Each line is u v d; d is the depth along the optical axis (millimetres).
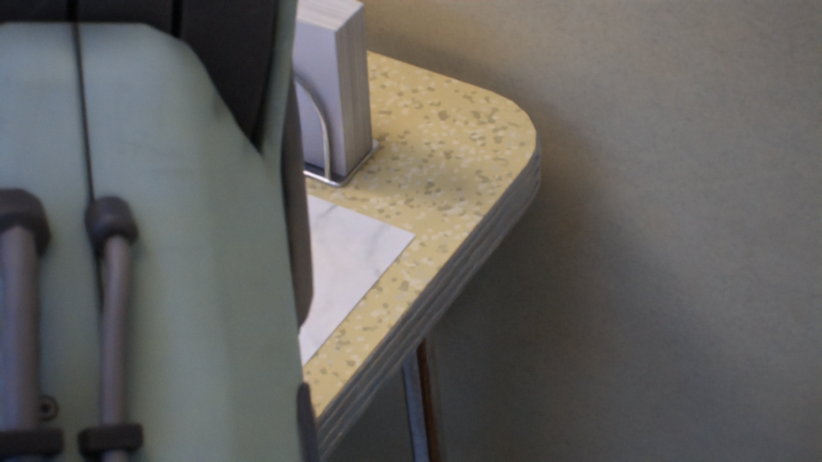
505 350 1507
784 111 1193
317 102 1180
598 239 1364
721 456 1445
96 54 301
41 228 285
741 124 1220
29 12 301
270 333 318
